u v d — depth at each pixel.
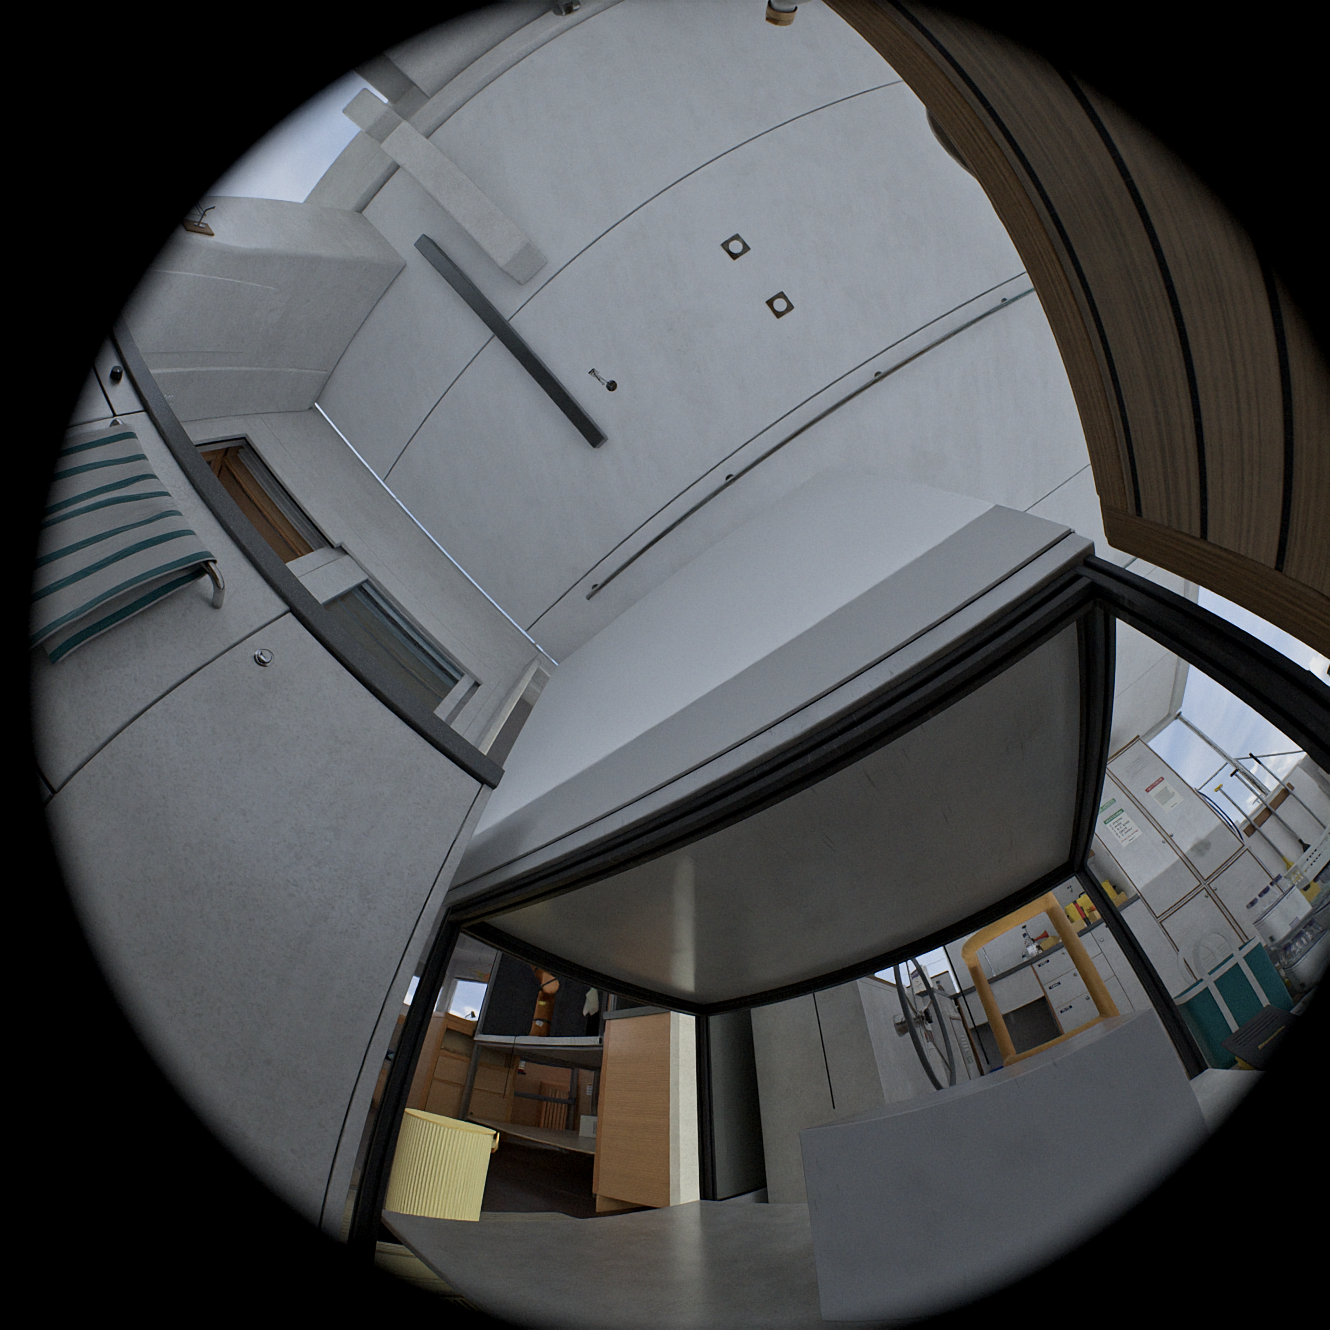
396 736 0.474
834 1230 0.156
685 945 0.685
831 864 0.541
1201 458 0.108
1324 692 0.083
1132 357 0.114
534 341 1.152
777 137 0.765
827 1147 0.232
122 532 0.155
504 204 0.845
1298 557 0.071
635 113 0.690
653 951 0.701
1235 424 0.079
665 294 1.103
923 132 0.691
